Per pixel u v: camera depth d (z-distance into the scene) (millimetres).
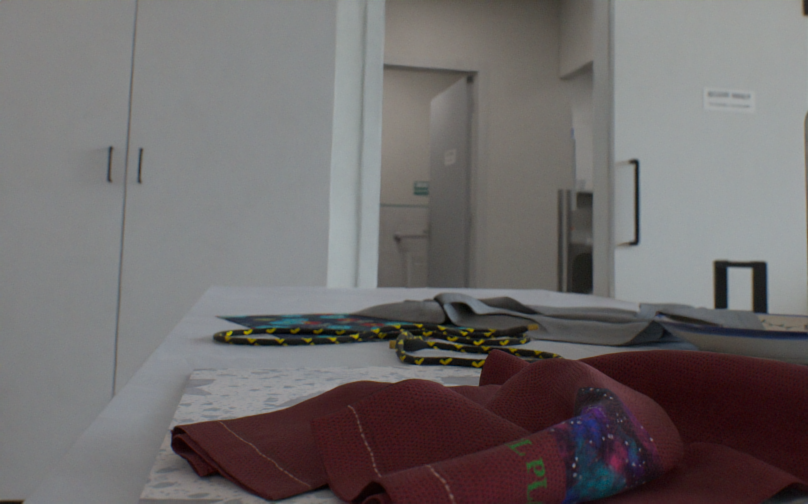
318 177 2490
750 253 3493
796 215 3564
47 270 2289
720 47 3555
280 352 687
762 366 329
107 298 2319
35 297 2275
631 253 3365
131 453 342
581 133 7821
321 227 2478
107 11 2394
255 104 2468
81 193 2330
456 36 5510
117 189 2354
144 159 2379
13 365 2244
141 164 2376
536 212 5522
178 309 2361
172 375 553
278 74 2492
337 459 294
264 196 2448
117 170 2359
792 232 3551
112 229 2340
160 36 2422
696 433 346
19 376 2245
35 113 2321
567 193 5586
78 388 2278
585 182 7782
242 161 2443
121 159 2364
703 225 3454
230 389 488
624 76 3435
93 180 2341
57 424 2256
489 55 5552
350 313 1074
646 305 1136
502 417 335
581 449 263
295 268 2449
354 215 3177
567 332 865
